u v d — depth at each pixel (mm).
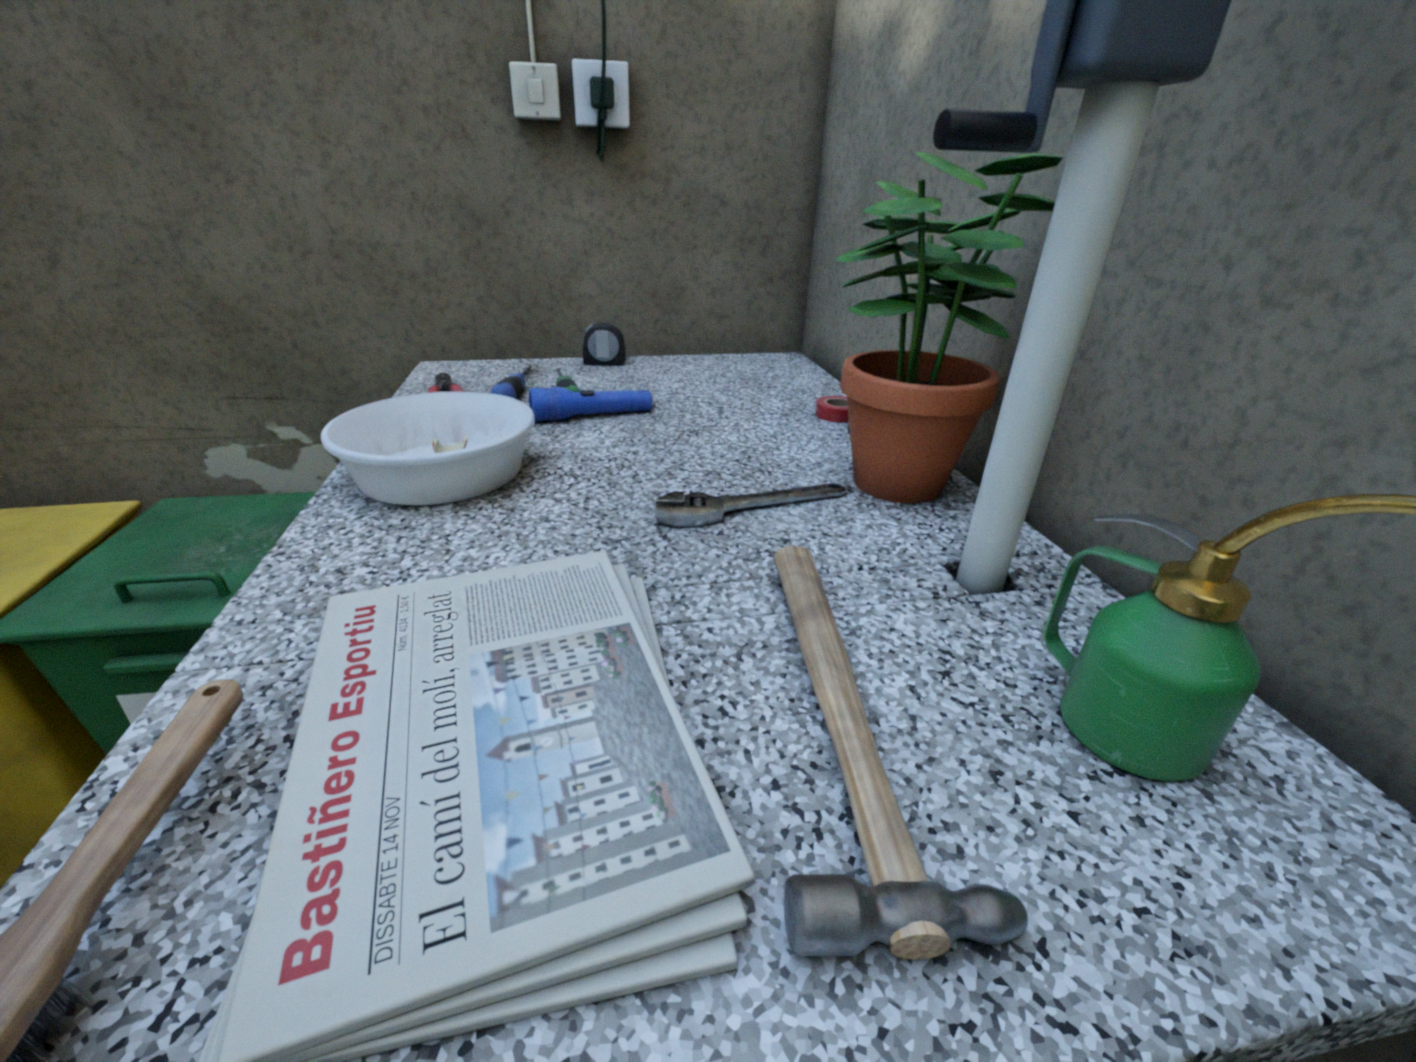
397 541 559
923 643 450
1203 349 451
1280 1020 249
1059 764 358
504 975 241
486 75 962
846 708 361
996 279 523
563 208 1067
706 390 979
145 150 932
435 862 274
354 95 945
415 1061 232
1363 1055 384
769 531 589
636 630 418
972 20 675
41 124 898
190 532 1003
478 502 629
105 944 265
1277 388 404
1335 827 326
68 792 941
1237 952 271
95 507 1070
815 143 1089
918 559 550
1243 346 423
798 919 253
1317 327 380
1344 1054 394
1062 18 336
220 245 1005
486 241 1070
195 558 936
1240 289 423
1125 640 337
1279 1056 260
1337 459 375
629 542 566
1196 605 316
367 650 395
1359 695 372
